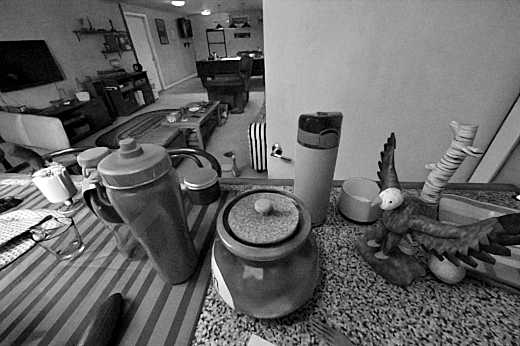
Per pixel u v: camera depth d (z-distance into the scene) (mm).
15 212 534
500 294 352
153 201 275
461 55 596
